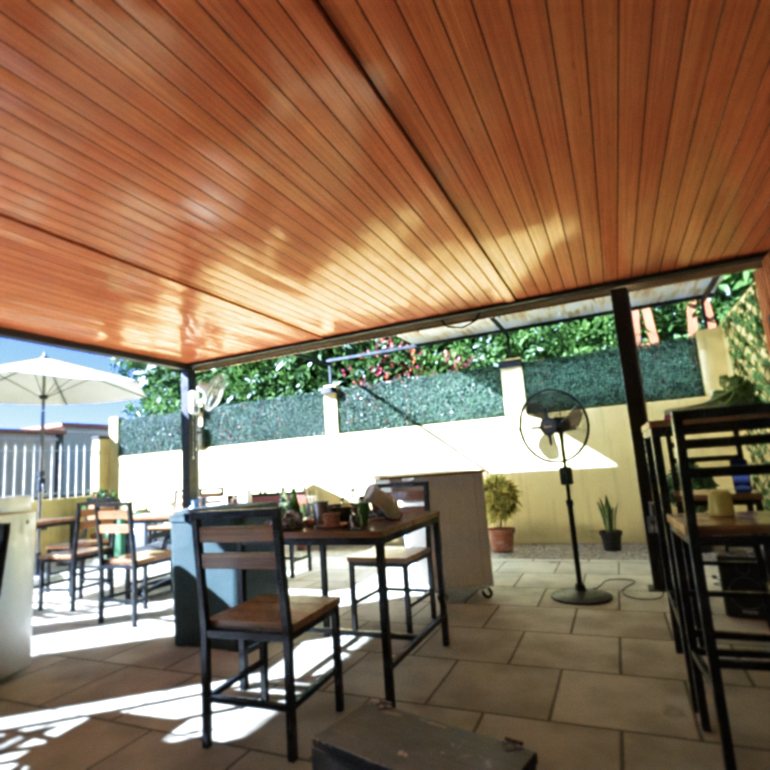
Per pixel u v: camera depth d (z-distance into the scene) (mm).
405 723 1076
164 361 5350
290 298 3761
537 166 2270
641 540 5335
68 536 8032
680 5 1491
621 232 3025
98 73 1586
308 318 4285
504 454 6027
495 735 1842
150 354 5111
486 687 2233
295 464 7234
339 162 2135
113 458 8804
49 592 4971
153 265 3018
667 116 1989
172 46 1506
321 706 2165
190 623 3062
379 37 1527
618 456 5516
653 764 1608
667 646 2544
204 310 3891
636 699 2031
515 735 1832
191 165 2084
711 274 3730
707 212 2843
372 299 3915
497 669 2414
